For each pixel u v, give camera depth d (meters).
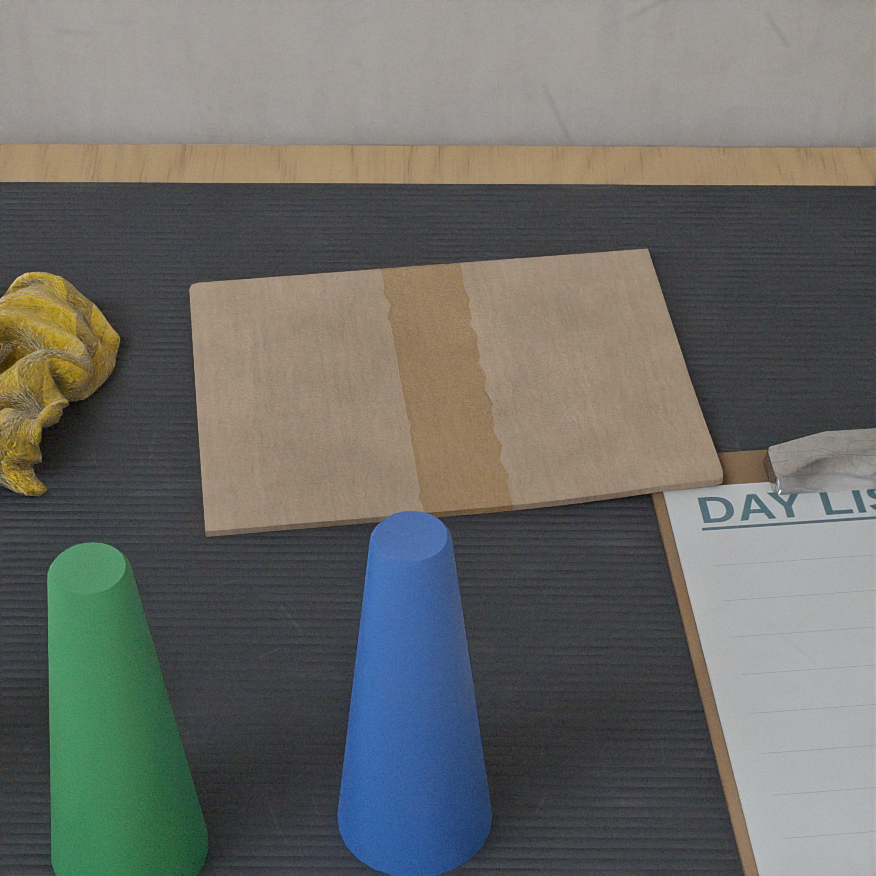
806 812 1.024
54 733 0.944
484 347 1.281
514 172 1.426
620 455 1.208
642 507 1.186
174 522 1.178
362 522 1.176
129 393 1.258
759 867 1.001
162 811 0.965
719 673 1.090
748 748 1.053
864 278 1.336
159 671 0.940
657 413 1.235
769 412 1.244
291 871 1.006
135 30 1.445
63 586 0.889
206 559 1.157
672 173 1.425
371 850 1.001
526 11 1.432
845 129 1.489
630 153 1.442
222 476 1.199
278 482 1.195
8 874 1.005
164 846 0.976
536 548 1.162
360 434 1.224
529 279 1.329
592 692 1.087
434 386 1.255
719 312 1.312
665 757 1.055
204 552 1.161
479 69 1.461
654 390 1.251
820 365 1.275
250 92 1.475
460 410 1.239
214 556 1.159
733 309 1.314
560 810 1.032
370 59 1.457
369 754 0.969
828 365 1.275
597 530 1.172
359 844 1.005
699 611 1.121
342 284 1.326
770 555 1.151
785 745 1.055
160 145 1.450
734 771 1.043
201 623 1.122
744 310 1.313
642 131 1.492
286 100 1.479
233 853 1.013
